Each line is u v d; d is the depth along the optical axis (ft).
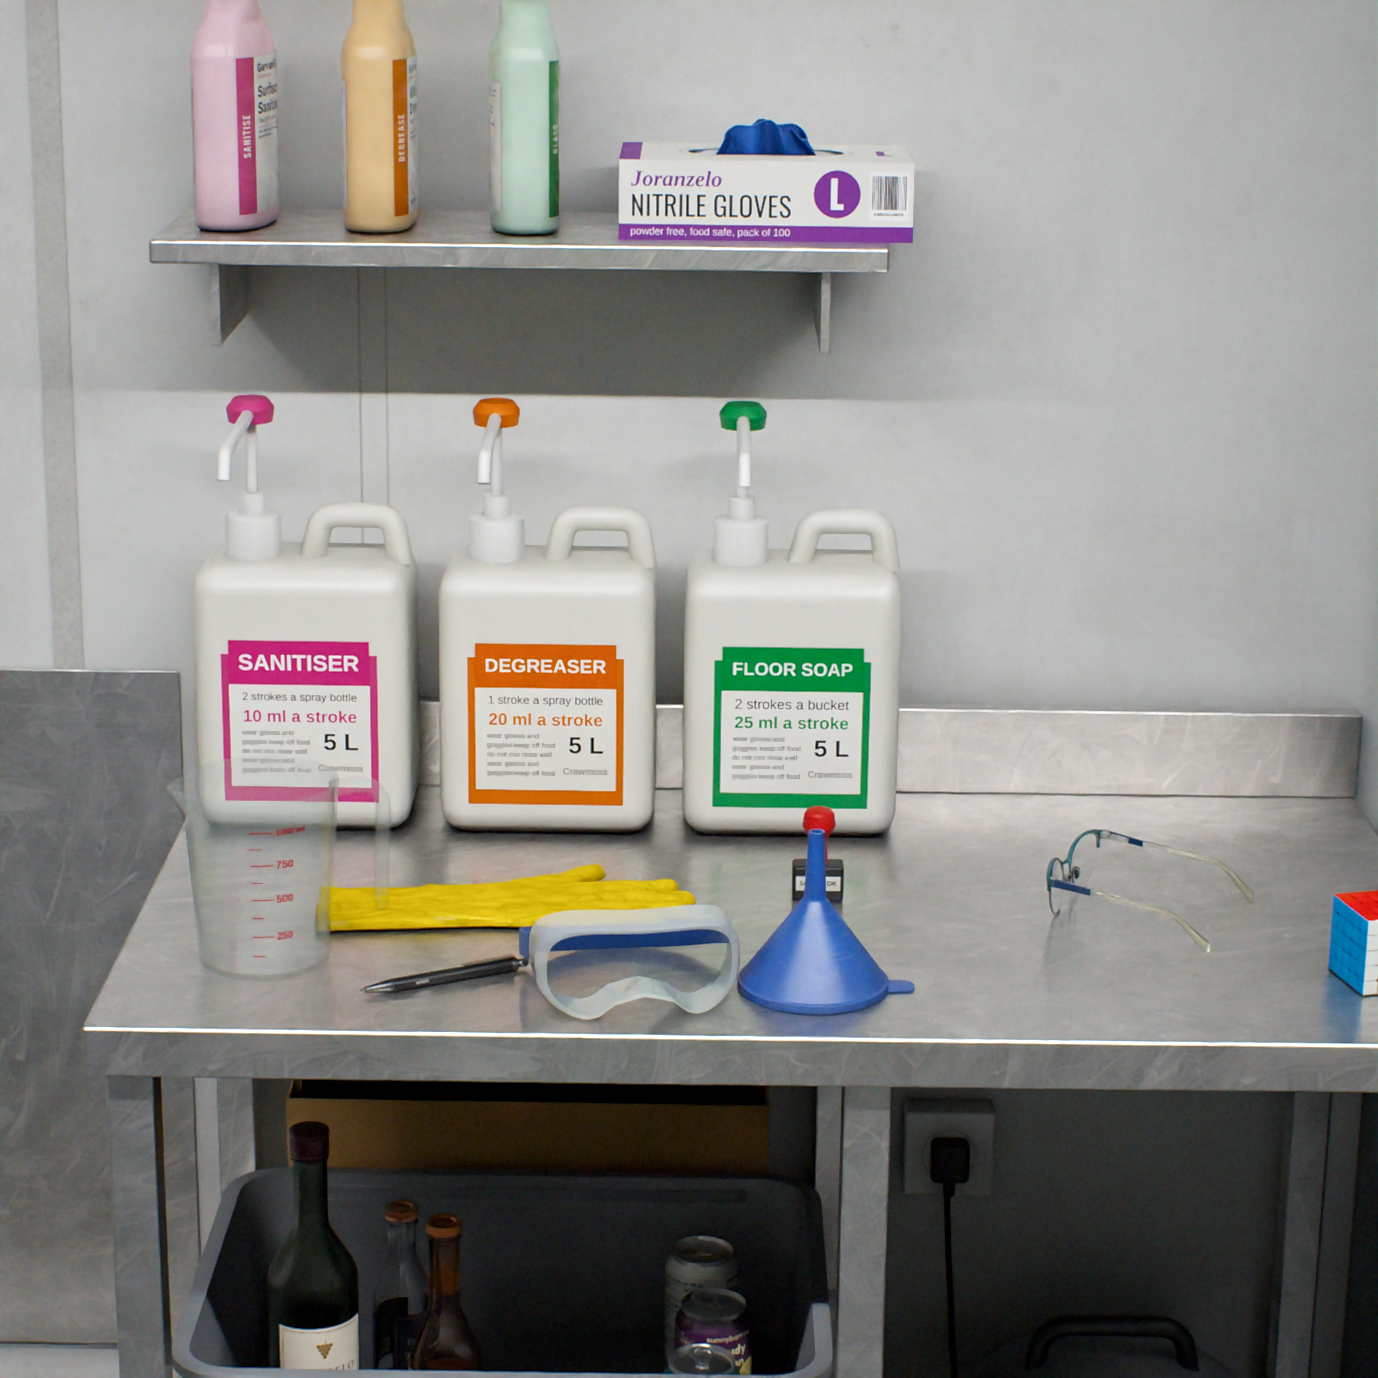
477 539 8.875
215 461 9.210
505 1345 9.293
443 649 8.837
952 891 8.585
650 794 8.964
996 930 8.300
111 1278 9.935
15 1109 9.776
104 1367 9.867
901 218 8.453
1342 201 8.981
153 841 9.528
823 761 8.889
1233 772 9.384
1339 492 9.218
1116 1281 9.931
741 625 8.783
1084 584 9.300
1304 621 9.328
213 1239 8.877
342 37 8.868
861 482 9.218
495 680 8.828
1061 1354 9.098
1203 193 8.977
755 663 8.810
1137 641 9.347
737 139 8.597
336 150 8.956
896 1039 7.591
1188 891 8.607
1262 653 9.356
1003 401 9.148
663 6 8.840
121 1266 7.845
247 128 8.440
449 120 8.931
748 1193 9.310
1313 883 8.680
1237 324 9.082
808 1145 9.806
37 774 9.470
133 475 9.223
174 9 8.848
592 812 8.938
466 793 8.924
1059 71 8.884
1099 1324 9.003
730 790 8.915
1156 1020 7.714
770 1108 9.771
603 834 9.007
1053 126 8.927
